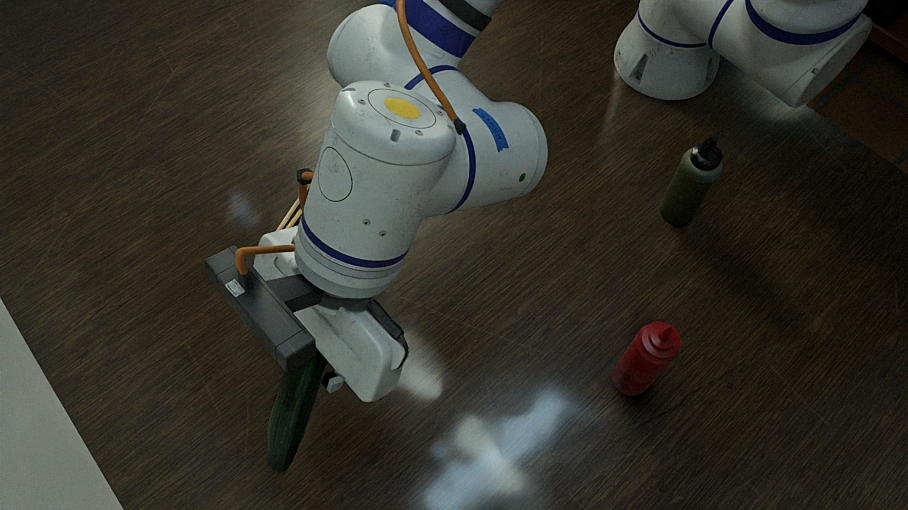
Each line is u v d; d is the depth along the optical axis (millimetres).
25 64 1202
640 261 989
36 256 999
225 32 1237
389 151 445
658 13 1030
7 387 766
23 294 967
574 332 933
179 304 958
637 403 881
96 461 847
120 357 918
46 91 1168
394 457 848
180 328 939
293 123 1126
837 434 859
